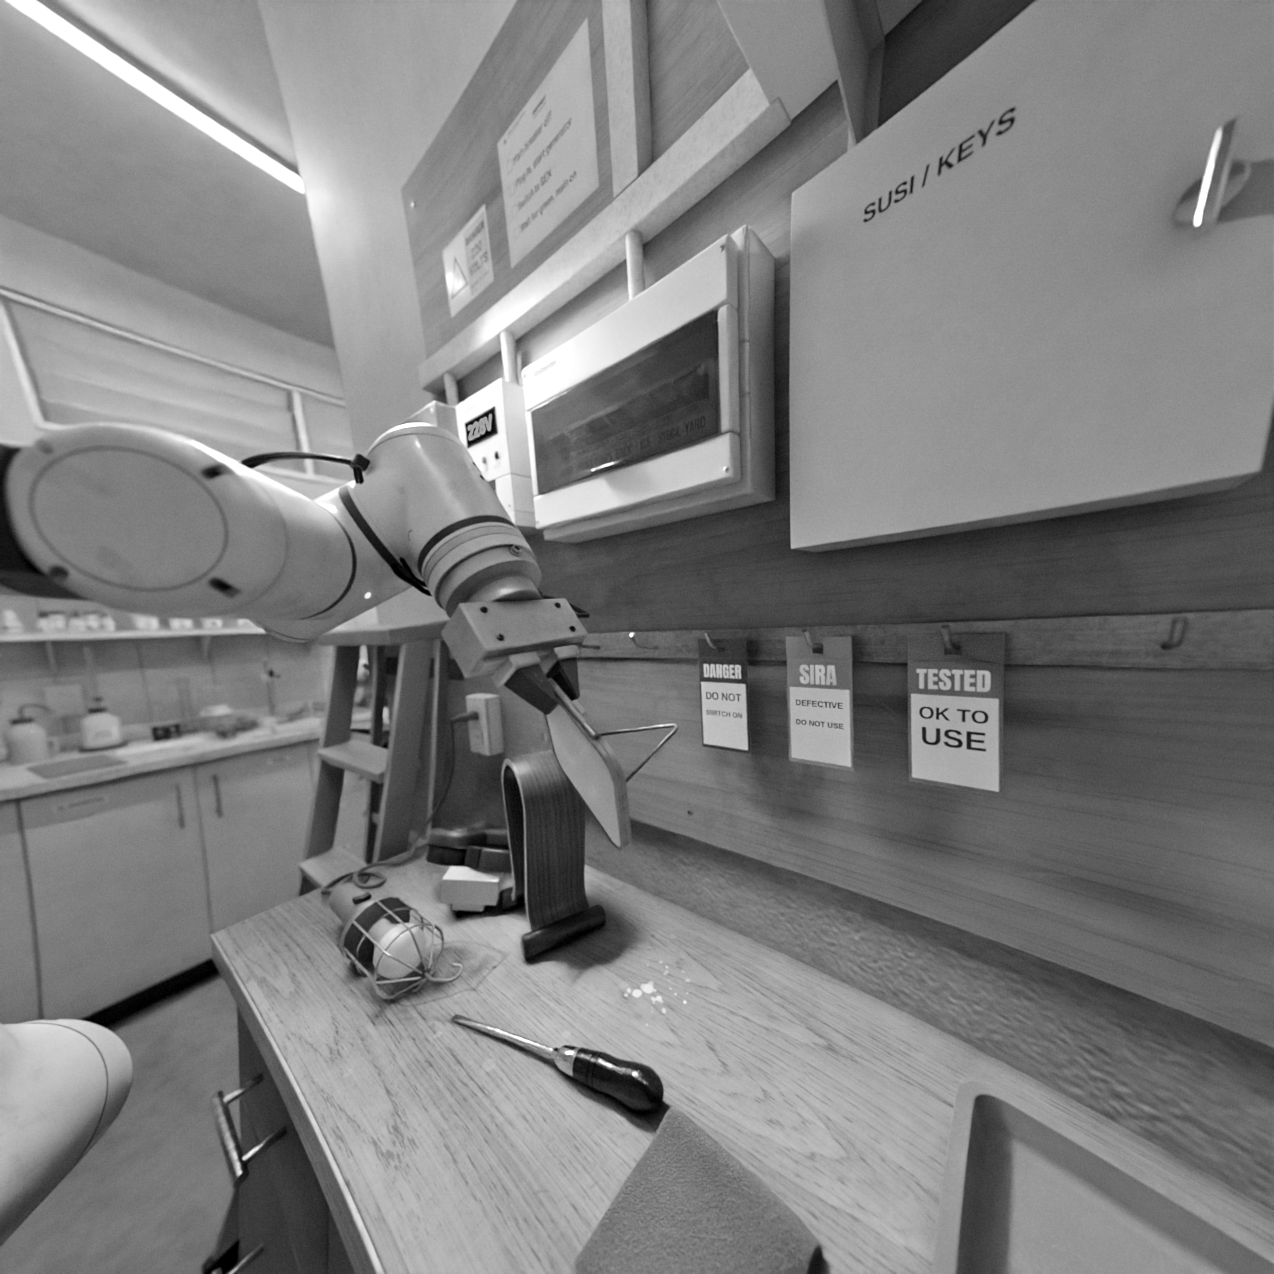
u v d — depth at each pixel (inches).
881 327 16.38
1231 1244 14.54
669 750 27.64
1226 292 12.34
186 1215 50.99
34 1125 19.15
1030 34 14.06
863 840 21.15
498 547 16.61
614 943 26.33
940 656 17.63
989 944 19.22
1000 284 14.52
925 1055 19.70
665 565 26.26
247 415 148.28
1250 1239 14.52
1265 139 12.06
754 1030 20.79
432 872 35.13
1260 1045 15.71
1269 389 12.08
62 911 68.80
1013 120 14.25
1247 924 15.02
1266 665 14.02
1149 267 12.94
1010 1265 14.38
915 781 18.64
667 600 26.46
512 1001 23.03
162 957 75.19
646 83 23.64
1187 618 13.20
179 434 138.56
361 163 41.82
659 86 23.53
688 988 23.06
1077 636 15.99
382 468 17.27
